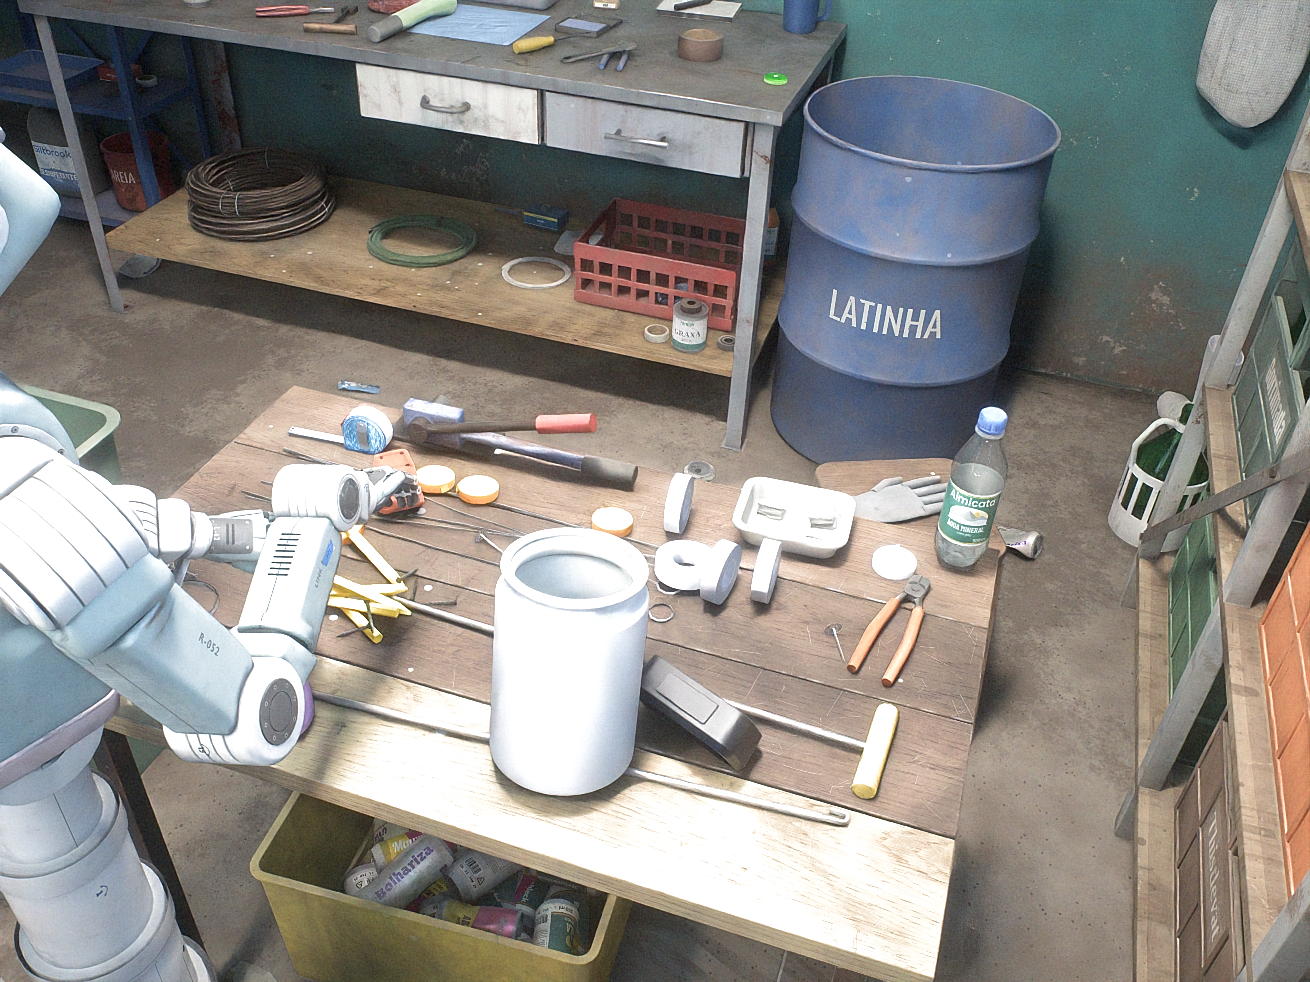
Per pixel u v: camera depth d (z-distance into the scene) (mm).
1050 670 2319
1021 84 2809
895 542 1430
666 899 1037
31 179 692
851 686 1238
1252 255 1992
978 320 2547
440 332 3269
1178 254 2922
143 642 740
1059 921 1872
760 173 2436
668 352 2806
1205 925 1580
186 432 2844
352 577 1341
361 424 1500
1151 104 2740
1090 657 2352
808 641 1289
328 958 1679
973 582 1377
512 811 1094
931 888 1045
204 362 3099
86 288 3394
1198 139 2750
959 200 2343
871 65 2897
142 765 2019
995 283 2507
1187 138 2757
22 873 948
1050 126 2526
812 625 1309
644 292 3016
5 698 801
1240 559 1631
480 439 1514
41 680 820
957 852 1971
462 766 1133
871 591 1358
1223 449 1972
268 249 3155
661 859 1059
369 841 1936
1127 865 1961
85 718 865
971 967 1803
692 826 1088
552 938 1654
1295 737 1384
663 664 1145
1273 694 1501
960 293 2481
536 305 2964
